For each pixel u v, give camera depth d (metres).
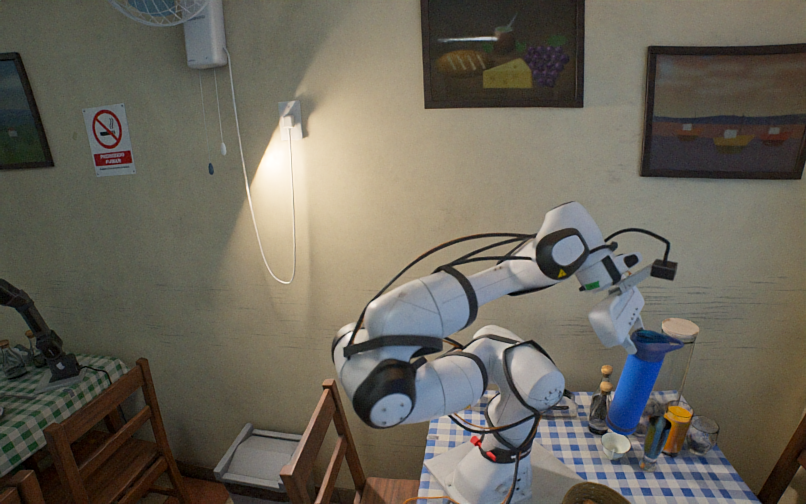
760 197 1.070
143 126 1.266
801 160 1.010
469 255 0.724
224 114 1.217
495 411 0.844
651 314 1.234
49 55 1.229
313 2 1.076
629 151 1.091
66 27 1.189
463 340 1.353
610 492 0.814
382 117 1.160
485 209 1.205
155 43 1.169
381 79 1.125
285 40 1.121
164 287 1.464
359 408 0.609
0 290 1.185
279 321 1.431
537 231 1.204
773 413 1.287
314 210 1.279
